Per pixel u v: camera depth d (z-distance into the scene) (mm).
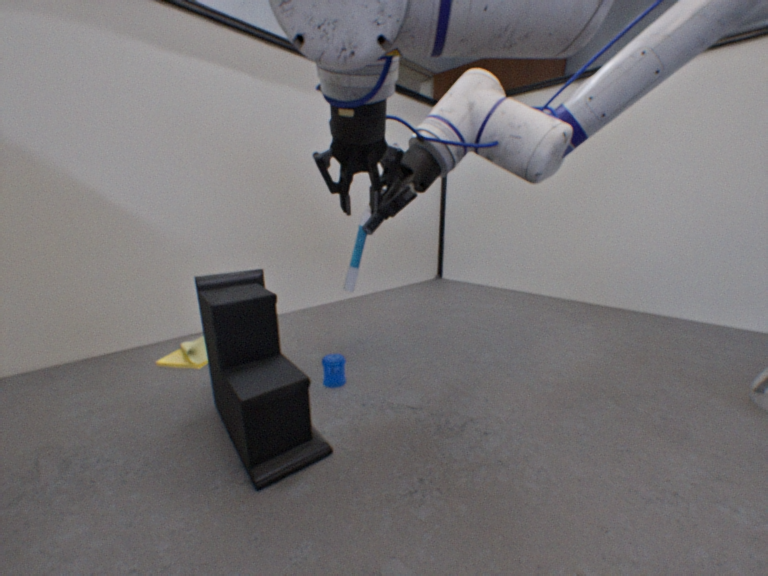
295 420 437
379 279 1402
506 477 423
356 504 383
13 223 639
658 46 514
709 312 1027
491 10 235
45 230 671
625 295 1171
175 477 420
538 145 512
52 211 674
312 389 630
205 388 630
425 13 237
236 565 316
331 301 1235
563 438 498
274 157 986
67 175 680
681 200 1028
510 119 528
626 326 995
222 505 380
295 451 438
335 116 418
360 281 1324
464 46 262
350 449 471
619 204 1139
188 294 881
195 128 829
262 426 408
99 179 717
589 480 420
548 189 1288
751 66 888
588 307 1194
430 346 836
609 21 1801
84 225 712
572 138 608
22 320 669
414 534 348
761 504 387
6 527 352
